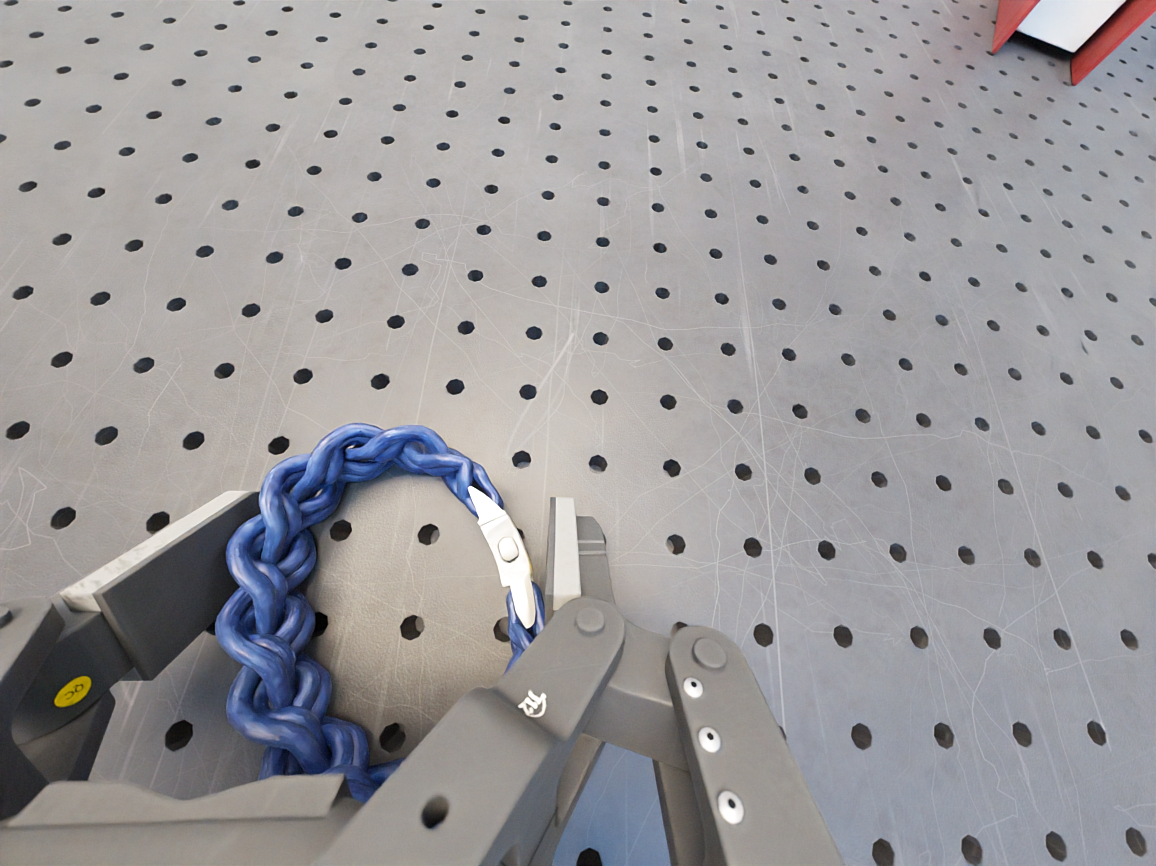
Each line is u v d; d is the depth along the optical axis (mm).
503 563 91
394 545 107
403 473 114
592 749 60
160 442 111
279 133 162
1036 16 252
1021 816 97
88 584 62
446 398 125
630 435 126
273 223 144
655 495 119
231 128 160
